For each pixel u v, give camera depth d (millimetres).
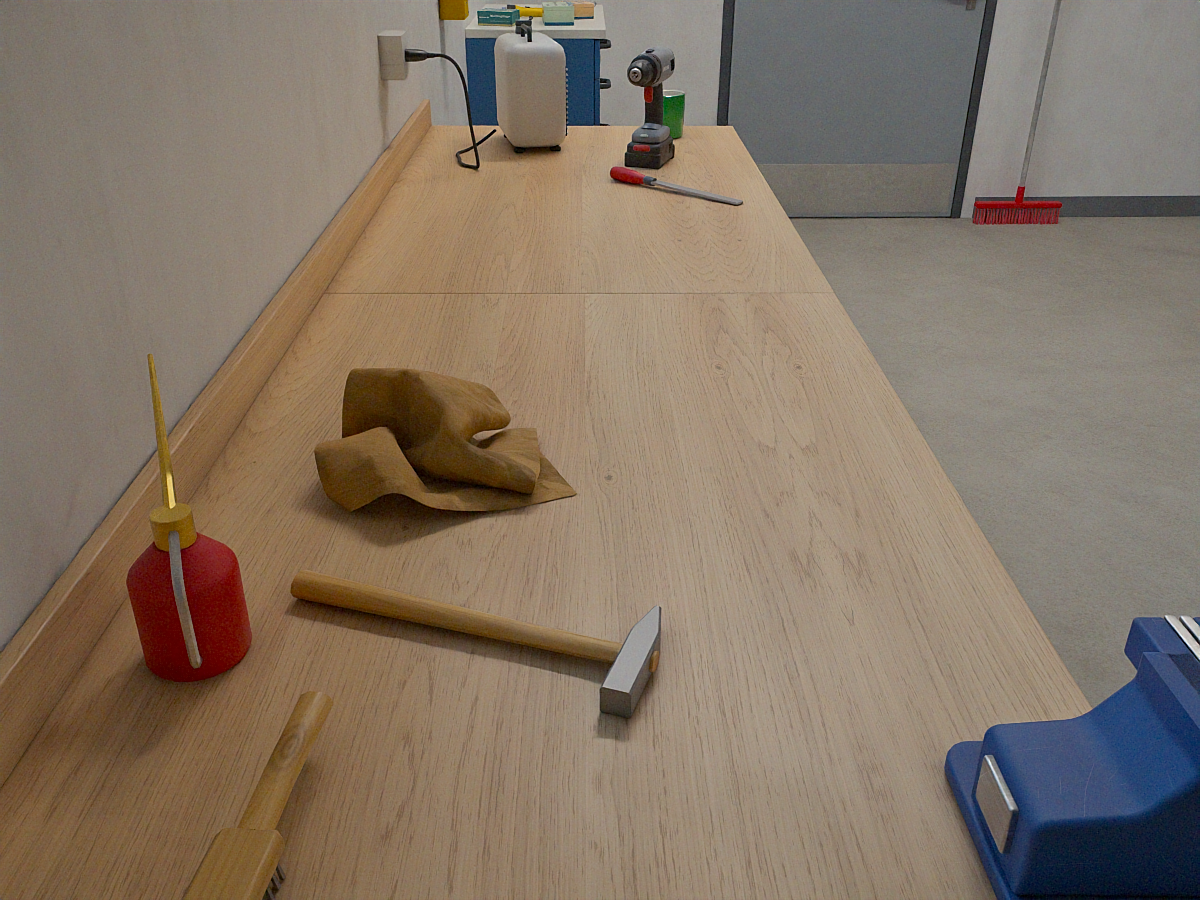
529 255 1669
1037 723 633
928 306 4055
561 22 3531
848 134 4942
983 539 945
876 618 842
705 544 935
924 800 675
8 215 728
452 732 727
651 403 1191
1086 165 5039
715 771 696
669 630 827
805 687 769
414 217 1856
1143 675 609
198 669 767
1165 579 2461
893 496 1011
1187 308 4039
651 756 707
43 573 771
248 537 943
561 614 844
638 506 992
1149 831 569
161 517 741
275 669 784
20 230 743
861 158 4995
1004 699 759
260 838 601
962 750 694
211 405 1055
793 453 1087
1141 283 4293
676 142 2411
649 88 2150
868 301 4103
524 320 1418
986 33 4746
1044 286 4260
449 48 3069
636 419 1155
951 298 4135
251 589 873
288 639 816
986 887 618
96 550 816
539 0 4663
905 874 625
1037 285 4271
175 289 1017
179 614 716
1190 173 5066
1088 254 4631
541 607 853
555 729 729
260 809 620
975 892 614
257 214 1270
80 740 720
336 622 834
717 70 4810
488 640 815
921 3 4685
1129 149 5008
